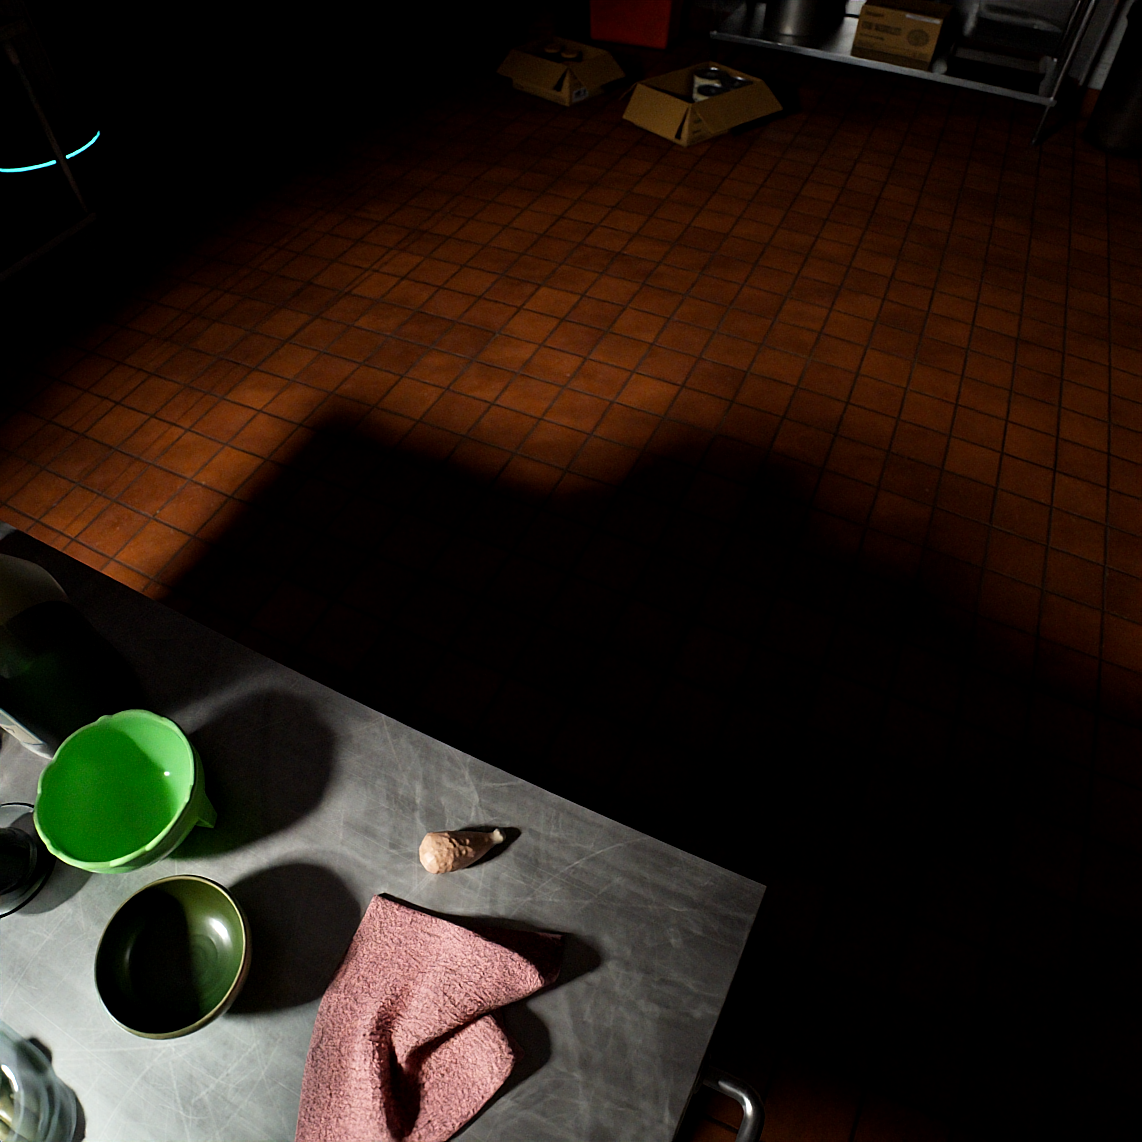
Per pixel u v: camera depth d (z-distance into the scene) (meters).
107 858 0.599
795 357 2.435
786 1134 1.203
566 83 3.588
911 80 3.976
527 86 3.769
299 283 2.727
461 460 2.162
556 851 0.632
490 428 2.239
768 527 2.008
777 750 1.635
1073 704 1.683
